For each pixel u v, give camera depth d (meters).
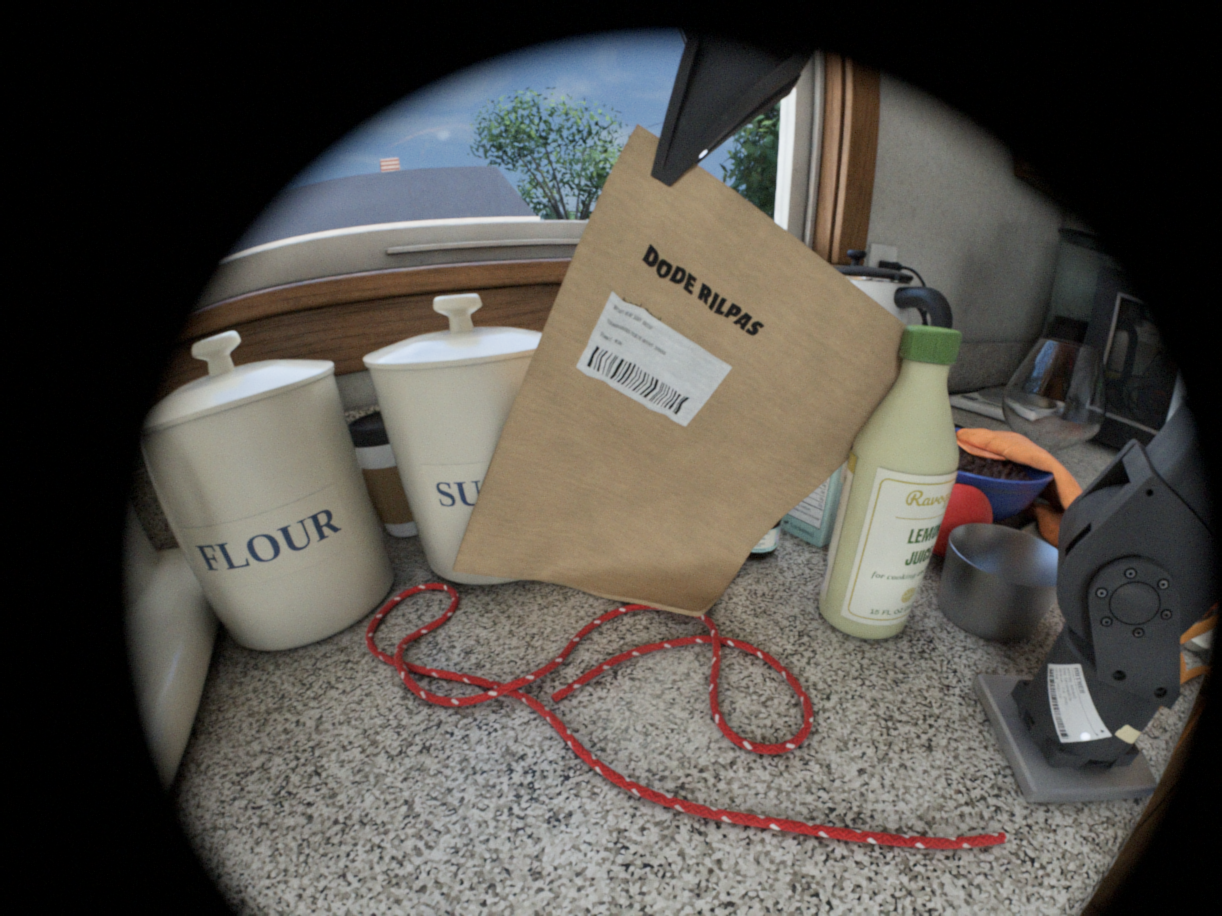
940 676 0.291
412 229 0.444
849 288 0.228
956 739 0.251
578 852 0.203
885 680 0.289
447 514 0.331
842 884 0.191
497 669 0.296
